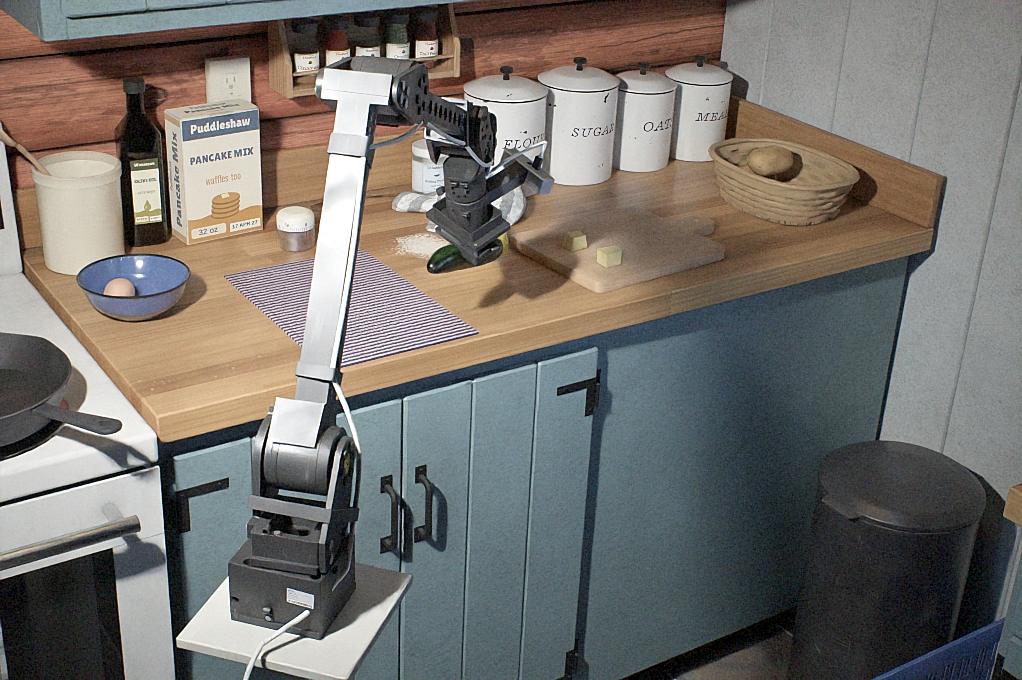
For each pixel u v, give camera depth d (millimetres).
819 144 2708
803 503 2725
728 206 2591
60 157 2202
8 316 2060
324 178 2515
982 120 2427
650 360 2325
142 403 1833
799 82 2776
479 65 2625
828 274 2423
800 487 2698
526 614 2371
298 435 1323
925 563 2382
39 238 2265
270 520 1340
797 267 2370
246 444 1915
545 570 2354
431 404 2071
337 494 1329
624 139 2720
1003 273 2458
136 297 1973
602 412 2311
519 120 2509
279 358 1953
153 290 2108
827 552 2468
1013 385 2490
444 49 2532
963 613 2704
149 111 2314
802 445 2649
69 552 1767
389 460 2068
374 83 1355
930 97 2512
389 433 2048
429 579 2211
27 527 1720
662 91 2677
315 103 2481
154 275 2116
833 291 2520
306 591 1323
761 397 2525
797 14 2742
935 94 2501
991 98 2402
